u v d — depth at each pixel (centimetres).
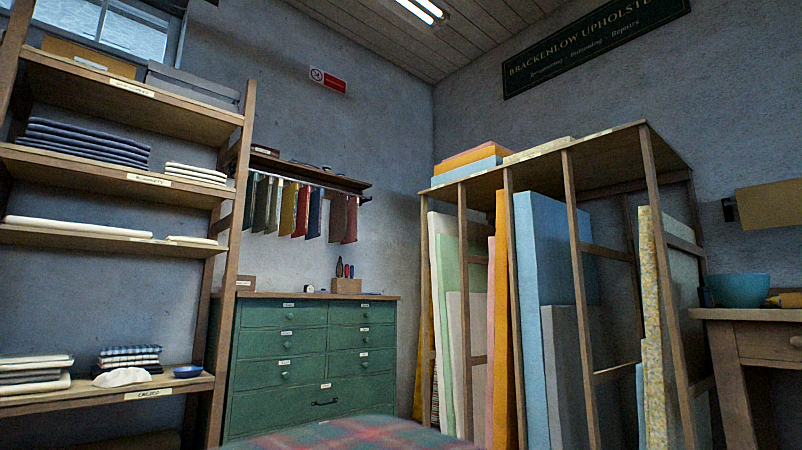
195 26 217.0
